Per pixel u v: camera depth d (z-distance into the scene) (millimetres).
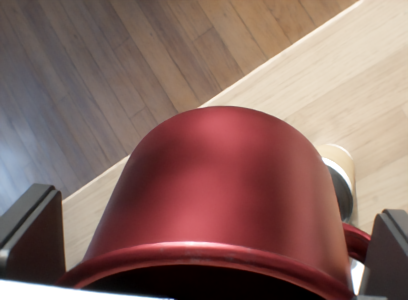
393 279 104
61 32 1604
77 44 1588
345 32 408
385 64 400
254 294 184
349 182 361
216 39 1381
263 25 1314
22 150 1823
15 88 1760
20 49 1703
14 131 1817
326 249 114
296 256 103
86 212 585
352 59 412
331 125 434
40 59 1673
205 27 1385
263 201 116
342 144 434
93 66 1582
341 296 95
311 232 114
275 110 453
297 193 125
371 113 416
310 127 443
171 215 110
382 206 432
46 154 1771
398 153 414
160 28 1445
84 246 602
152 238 104
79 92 1633
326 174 154
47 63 1663
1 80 1784
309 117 441
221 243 93
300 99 440
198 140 139
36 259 105
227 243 100
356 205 442
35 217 104
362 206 440
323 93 430
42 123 1742
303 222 116
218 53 1389
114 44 1527
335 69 420
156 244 94
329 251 114
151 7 1440
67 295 56
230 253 92
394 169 419
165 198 117
